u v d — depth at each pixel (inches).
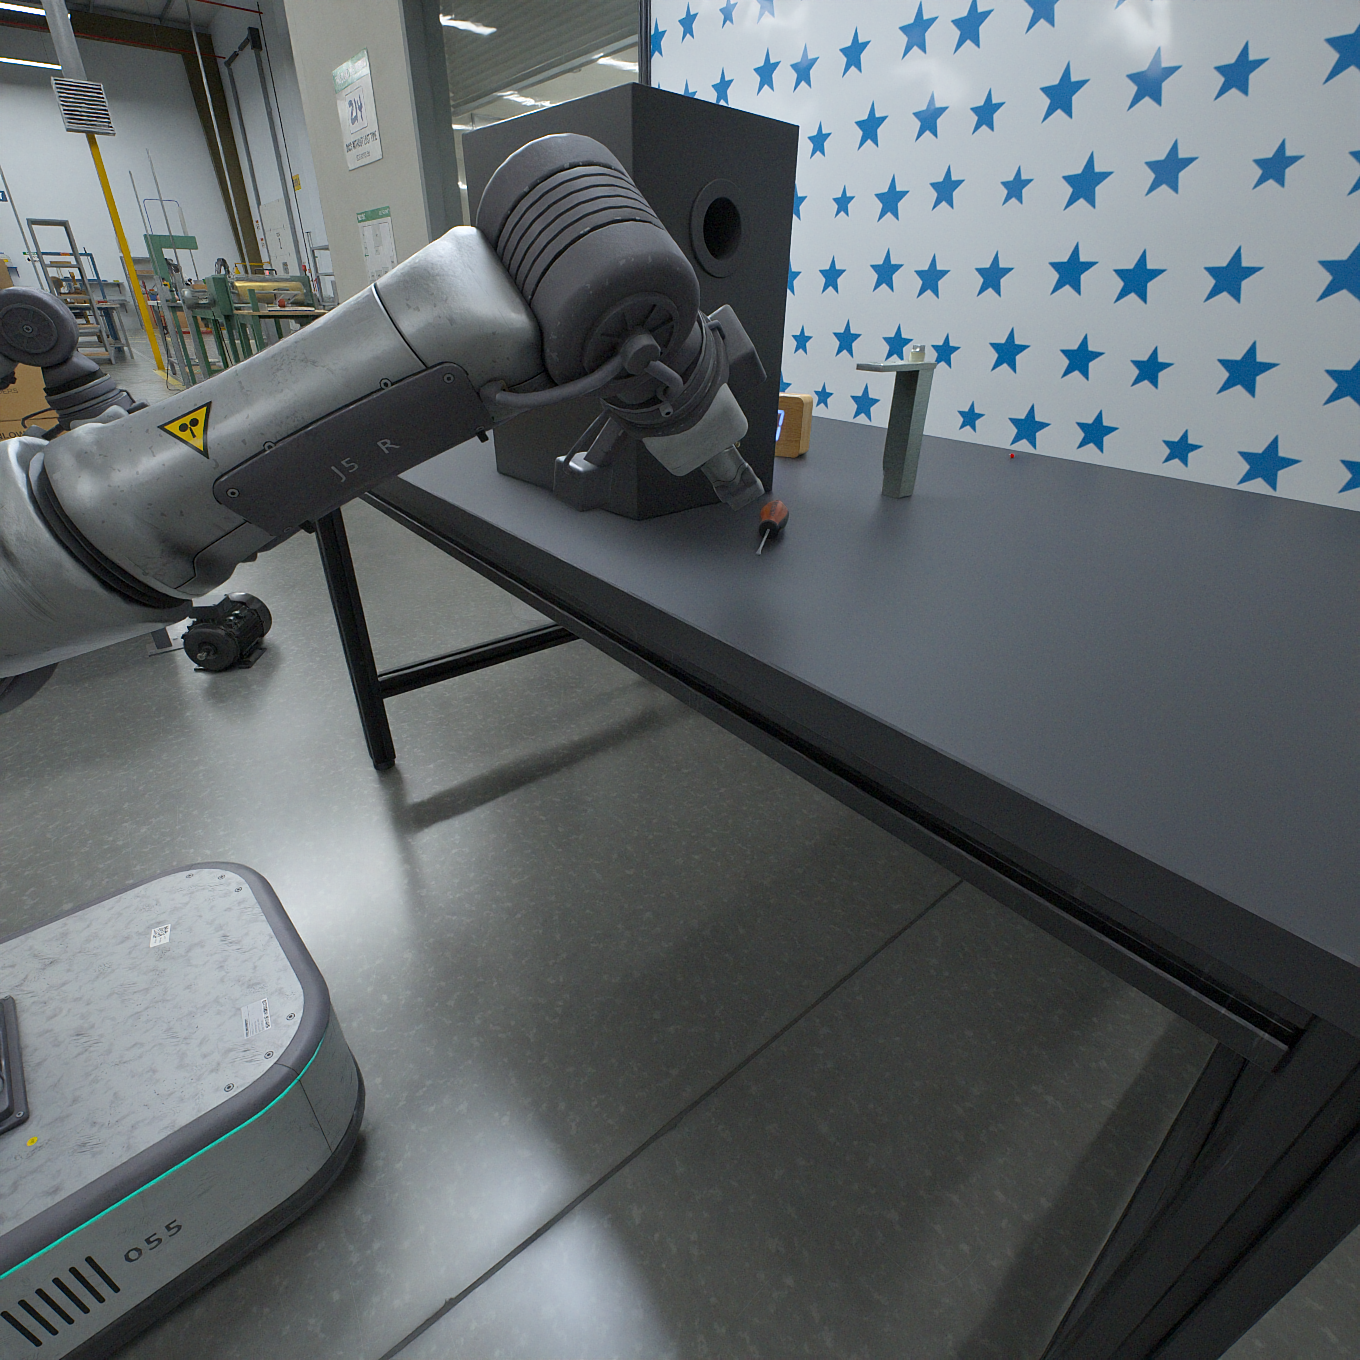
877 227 44.71
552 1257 30.84
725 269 25.11
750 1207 32.76
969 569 22.87
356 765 62.91
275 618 90.70
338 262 137.93
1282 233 30.39
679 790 60.74
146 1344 27.71
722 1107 36.88
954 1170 34.32
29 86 654.98
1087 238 36.12
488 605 95.86
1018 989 43.63
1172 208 33.07
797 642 17.69
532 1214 32.30
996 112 37.52
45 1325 23.66
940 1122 36.38
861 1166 34.43
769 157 24.71
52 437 28.30
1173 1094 37.81
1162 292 34.39
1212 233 32.23
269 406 9.56
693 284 10.39
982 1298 29.78
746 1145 35.22
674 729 69.30
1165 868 10.88
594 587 21.93
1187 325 34.03
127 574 9.82
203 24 707.39
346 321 9.67
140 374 352.97
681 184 22.77
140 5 658.49
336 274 140.81
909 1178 33.98
